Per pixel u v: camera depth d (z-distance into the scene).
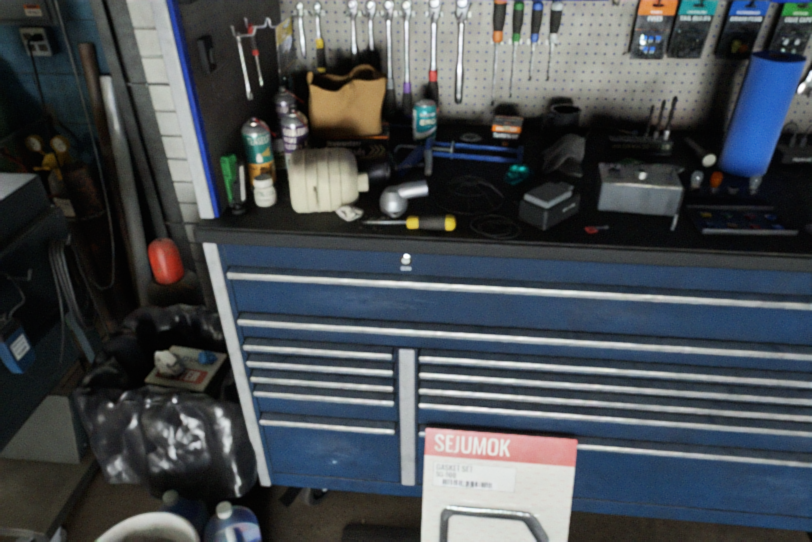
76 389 1.678
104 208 2.445
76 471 1.882
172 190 2.493
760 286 1.247
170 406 1.658
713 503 1.663
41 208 1.698
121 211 2.480
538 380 1.434
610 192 1.289
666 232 1.244
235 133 1.387
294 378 1.527
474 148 1.567
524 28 1.621
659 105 1.699
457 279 1.312
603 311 1.327
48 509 1.781
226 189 1.351
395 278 1.317
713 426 1.452
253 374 1.541
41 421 1.880
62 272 1.707
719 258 1.184
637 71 1.653
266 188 1.339
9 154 2.292
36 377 1.755
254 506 1.989
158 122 2.324
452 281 1.305
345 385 1.509
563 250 1.212
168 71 1.133
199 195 1.284
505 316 1.365
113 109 2.281
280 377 1.531
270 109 1.624
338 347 1.458
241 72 1.404
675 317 1.315
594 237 1.230
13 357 1.537
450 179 1.395
